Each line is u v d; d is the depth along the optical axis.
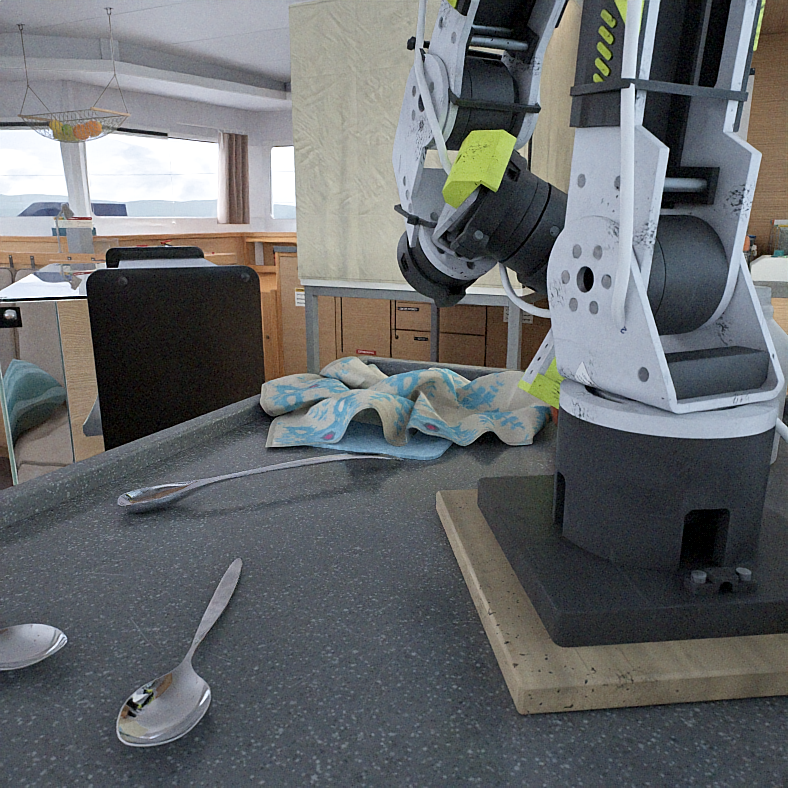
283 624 0.301
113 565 0.353
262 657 0.279
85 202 4.014
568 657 0.257
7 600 0.321
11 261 3.640
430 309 3.962
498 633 0.273
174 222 4.563
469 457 0.513
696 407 0.278
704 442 0.273
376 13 2.314
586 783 0.216
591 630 0.262
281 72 4.265
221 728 0.240
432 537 0.384
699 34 0.303
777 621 0.269
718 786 0.215
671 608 0.263
